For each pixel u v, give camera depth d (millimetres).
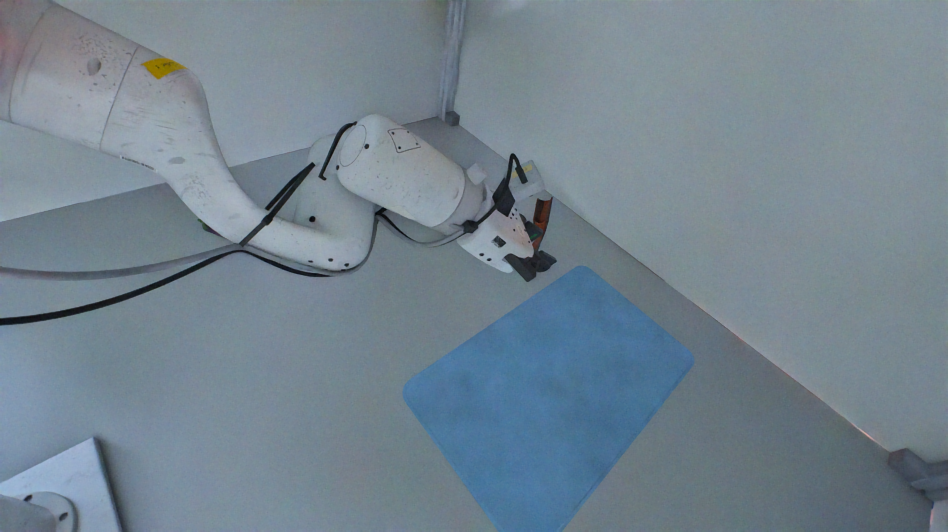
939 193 578
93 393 593
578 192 1085
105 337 653
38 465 513
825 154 657
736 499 653
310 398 644
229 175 290
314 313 753
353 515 547
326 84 1031
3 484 494
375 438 620
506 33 1049
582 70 927
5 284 685
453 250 935
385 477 585
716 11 690
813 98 640
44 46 228
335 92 1061
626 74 853
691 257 912
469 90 1248
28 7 226
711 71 732
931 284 625
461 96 1289
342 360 699
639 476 651
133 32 723
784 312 808
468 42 1167
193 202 298
